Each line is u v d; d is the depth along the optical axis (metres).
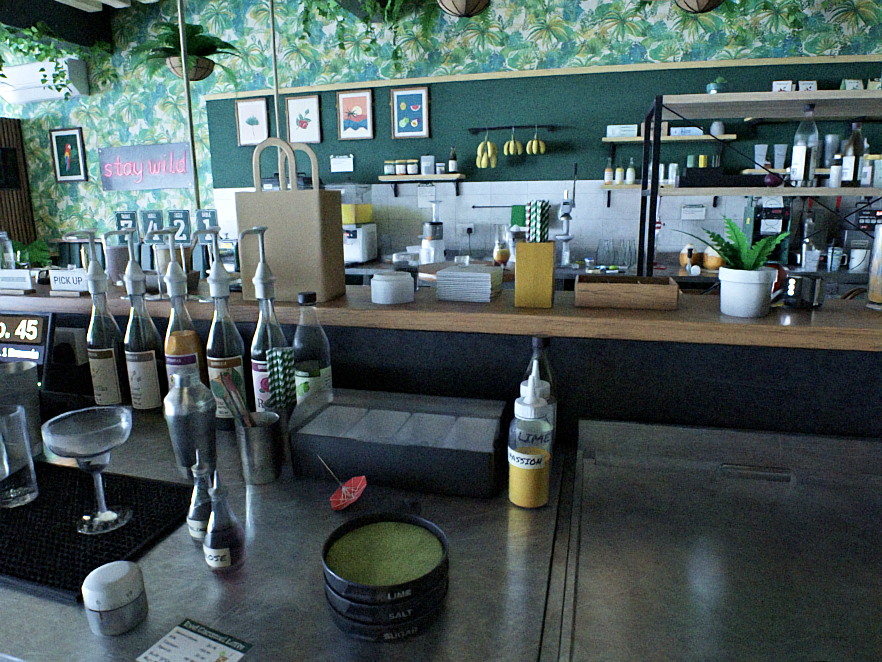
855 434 0.964
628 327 1.031
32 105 5.643
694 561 0.737
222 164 5.227
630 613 0.646
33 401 1.045
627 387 1.050
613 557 0.750
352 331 1.170
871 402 0.946
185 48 2.408
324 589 0.658
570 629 0.621
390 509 0.875
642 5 3.028
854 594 0.660
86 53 4.938
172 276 1.152
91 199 5.696
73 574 0.710
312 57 4.791
